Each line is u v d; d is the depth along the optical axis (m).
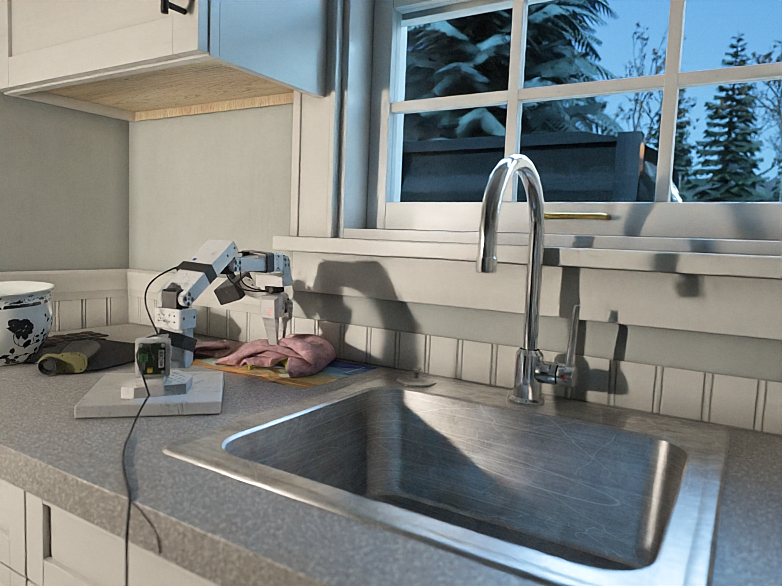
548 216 0.978
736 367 0.810
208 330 1.361
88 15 1.027
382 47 1.169
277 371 1.040
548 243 0.938
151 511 0.508
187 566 0.486
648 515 0.757
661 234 0.921
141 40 0.943
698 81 0.888
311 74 1.093
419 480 0.935
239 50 0.940
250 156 1.268
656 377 0.862
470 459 0.890
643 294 0.853
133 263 1.502
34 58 1.110
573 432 0.810
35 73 1.111
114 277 1.463
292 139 1.176
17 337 0.980
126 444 0.652
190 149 1.366
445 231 1.033
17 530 0.714
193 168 1.365
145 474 0.580
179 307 0.850
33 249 1.308
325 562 0.436
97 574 0.642
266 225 1.254
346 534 0.478
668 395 0.853
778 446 0.741
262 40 0.981
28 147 1.282
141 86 1.183
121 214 1.483
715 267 0.773
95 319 1.441
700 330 0.816
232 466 0.599
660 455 0.751
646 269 0.817
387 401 0.956
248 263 0.964
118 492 0.538
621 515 0.776
